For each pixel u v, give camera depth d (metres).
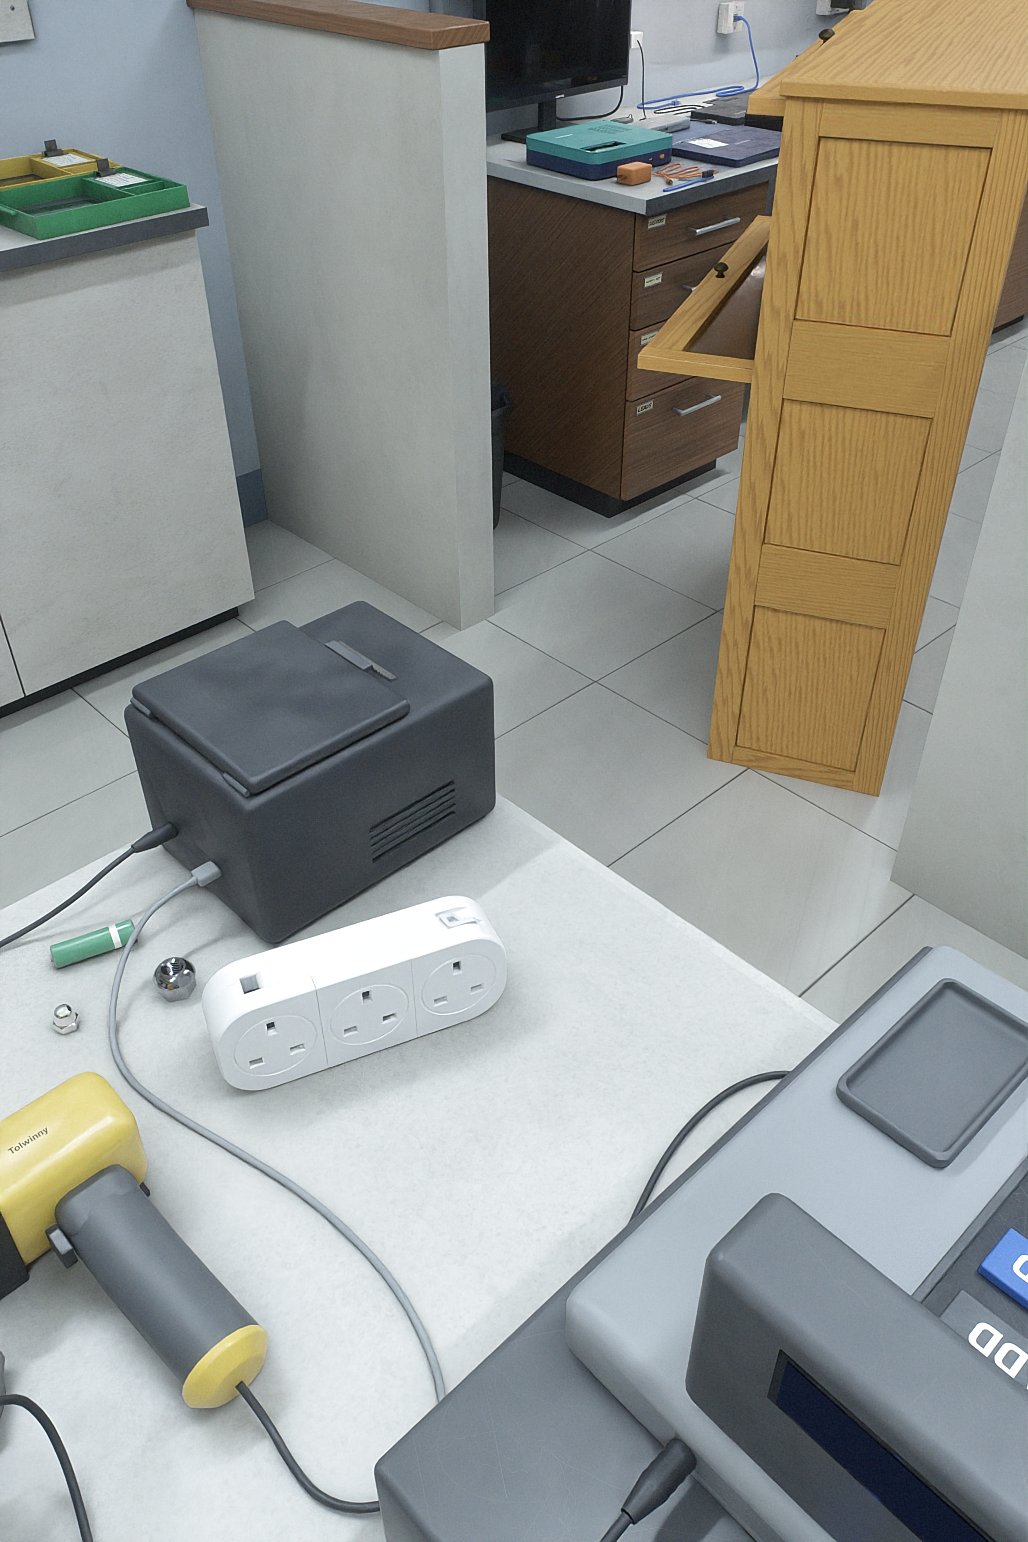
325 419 2.733
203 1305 0.528
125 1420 0.528
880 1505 0.332
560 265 2.850
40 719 2.455
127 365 2.229
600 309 2.818
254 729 0.703
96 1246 0.547
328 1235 0.594
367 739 0.716
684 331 2.026
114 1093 0.586
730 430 3.210
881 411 1.838
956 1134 0.471
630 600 2.801
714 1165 0.464
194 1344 0.517
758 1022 0.695
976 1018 0.516
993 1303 0.420
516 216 2.885
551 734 2.403
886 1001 0.527
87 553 2.346
